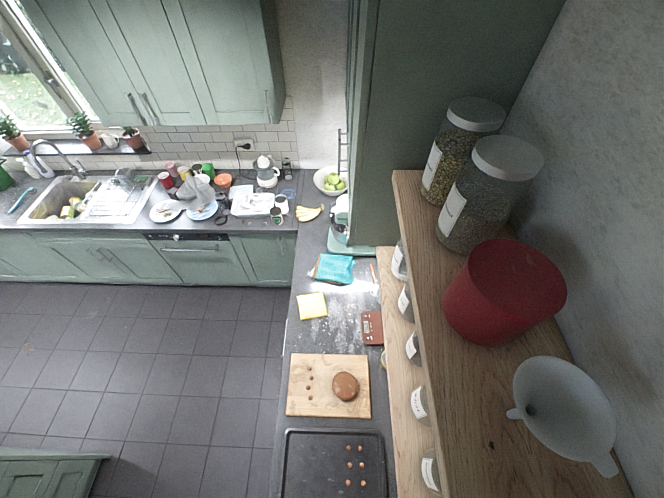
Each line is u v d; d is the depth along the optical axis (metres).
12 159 2.112
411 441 0.638
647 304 0.326
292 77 1.603
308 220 1.792
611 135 0.373
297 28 1.411
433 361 0.433
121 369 2.161
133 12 1.118
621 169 0.359
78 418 1.964
